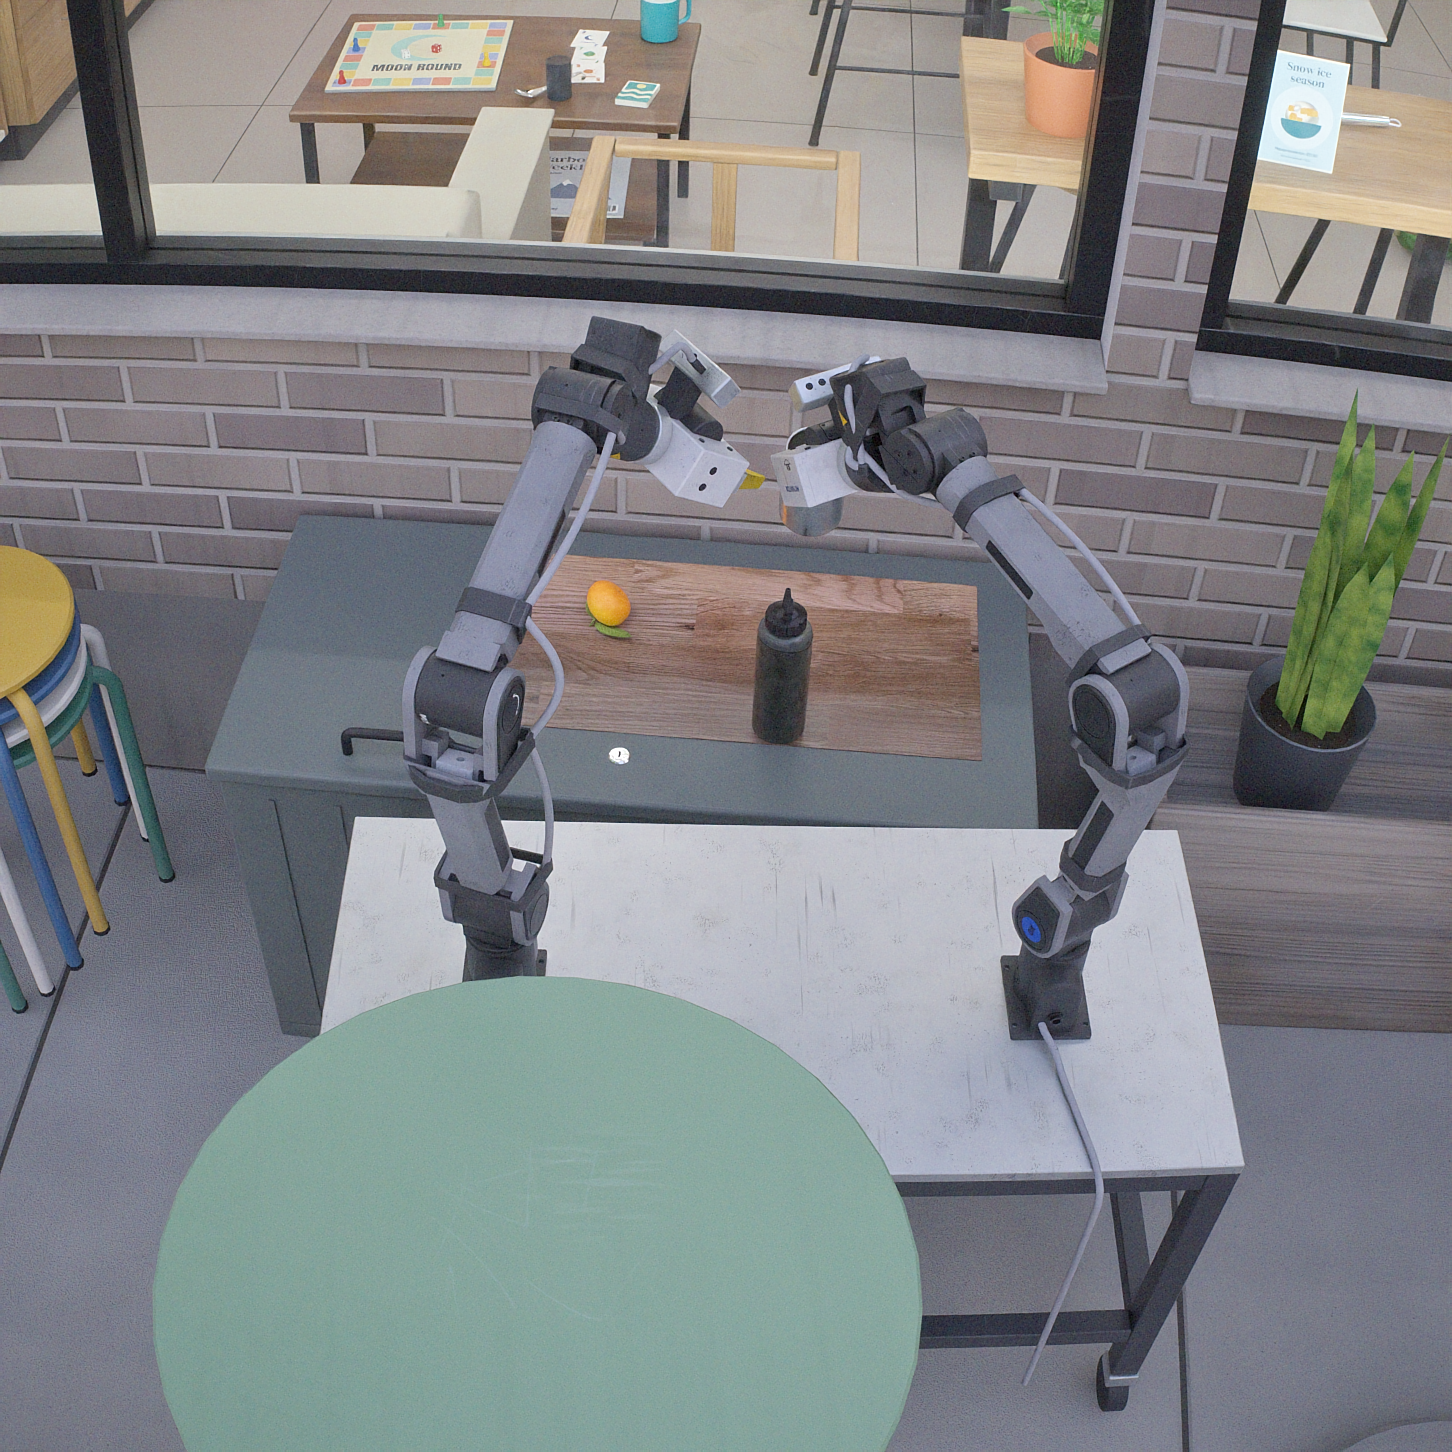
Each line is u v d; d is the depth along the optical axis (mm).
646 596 2223
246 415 2252
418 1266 1374
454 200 2410
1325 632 2048
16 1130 2255
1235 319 2132
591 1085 1501
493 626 1462
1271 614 2329
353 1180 1427
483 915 1663
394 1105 1480
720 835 1917
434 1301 1352
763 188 4014
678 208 3939
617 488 2287
